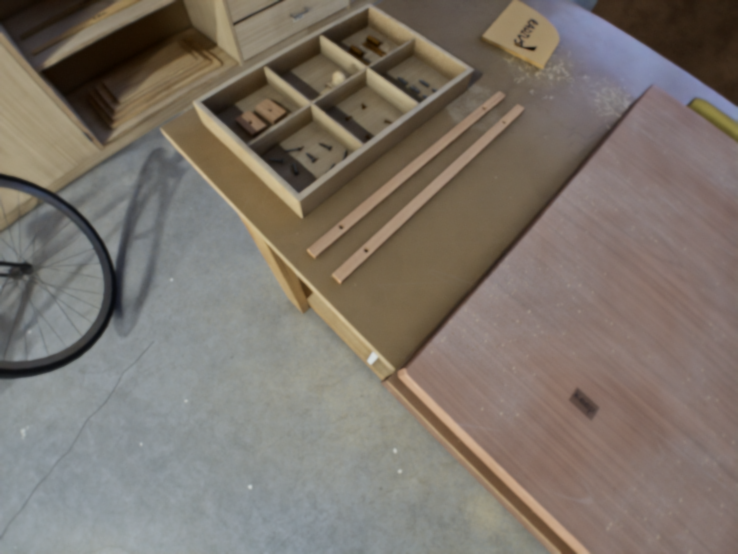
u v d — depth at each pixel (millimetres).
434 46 482
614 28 603
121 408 1107
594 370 305
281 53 460
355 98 478
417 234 405
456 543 1009
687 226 374
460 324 316
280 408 1139
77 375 1137
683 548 249
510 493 297
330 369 1197
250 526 1000
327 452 1095
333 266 384
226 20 1422
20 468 1009
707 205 388
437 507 1047
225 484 1041
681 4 1418
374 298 372
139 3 1184
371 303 370
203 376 1164
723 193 398
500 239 409
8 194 1218
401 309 369
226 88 435
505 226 416
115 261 1309
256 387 1161
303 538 996
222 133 413
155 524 984
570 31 586
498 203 429
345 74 497
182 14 1648
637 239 363
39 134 1168
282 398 1152
